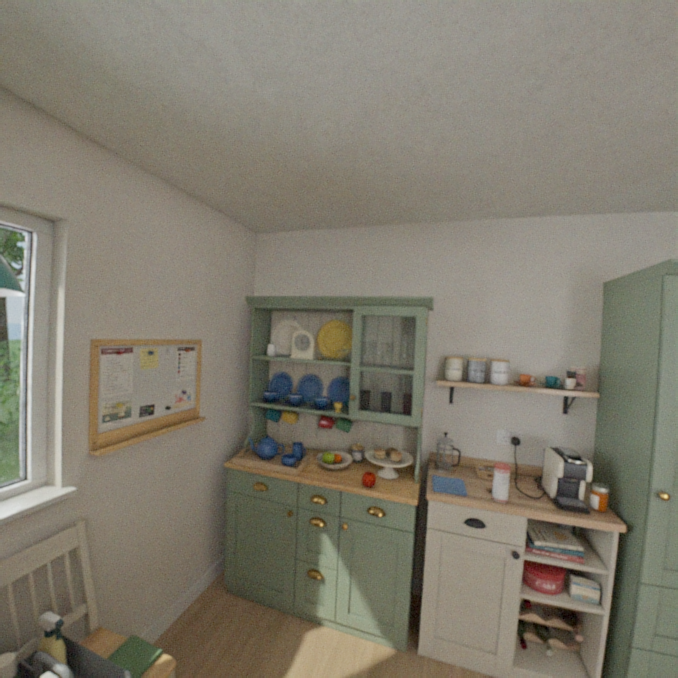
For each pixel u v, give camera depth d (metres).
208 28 0.725
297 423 2.183
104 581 1.301
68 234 1.127
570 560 1.363
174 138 1.176
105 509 1.305
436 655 1.523
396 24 0.701
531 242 1.768
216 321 1.946
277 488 1.756
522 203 1.601
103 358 1.270
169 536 1.646
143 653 1.065
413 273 1.972
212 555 1.990
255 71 0.853
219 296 1.962
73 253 1.148
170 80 0.890
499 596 1.421
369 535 1.594
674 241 1.558
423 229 1.953
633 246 1.615
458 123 1.030
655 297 1.224
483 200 1.596
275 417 2.141
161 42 0.763
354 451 1.955
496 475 1.449
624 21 0.644
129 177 1.343
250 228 2.205
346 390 2.057
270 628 1.669
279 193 1.631
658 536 1.171
